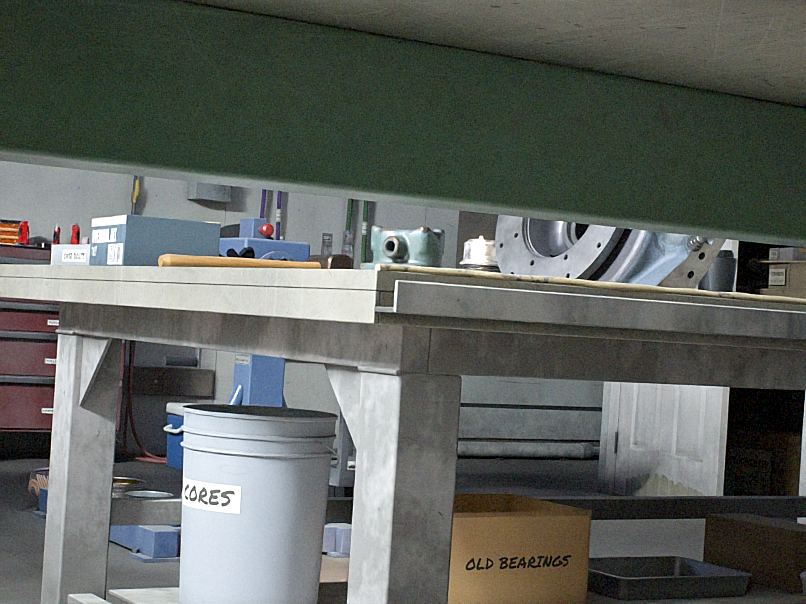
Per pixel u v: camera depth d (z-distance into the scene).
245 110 0.481
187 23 0.471
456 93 0.520
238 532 2.954
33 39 0.447
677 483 7.084
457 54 0.520
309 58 0.492
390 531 2.059
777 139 0.593
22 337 7.220
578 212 0.547
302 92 0.491
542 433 9.413
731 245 6.828
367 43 0.502
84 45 0.455
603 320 2.038
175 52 0.469
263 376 4.979
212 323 2.559
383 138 0.506
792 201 0.598
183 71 0.471
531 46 0.510
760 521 3.824
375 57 0.504
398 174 0.509
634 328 2.067
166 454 8.053
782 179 0.595
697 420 6.981
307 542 3.011
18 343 7.246
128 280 2.608
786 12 0.433
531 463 9.074
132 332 2.849
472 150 0.524
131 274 2.598
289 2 0.464
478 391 9.171
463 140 0.522
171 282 2.456
